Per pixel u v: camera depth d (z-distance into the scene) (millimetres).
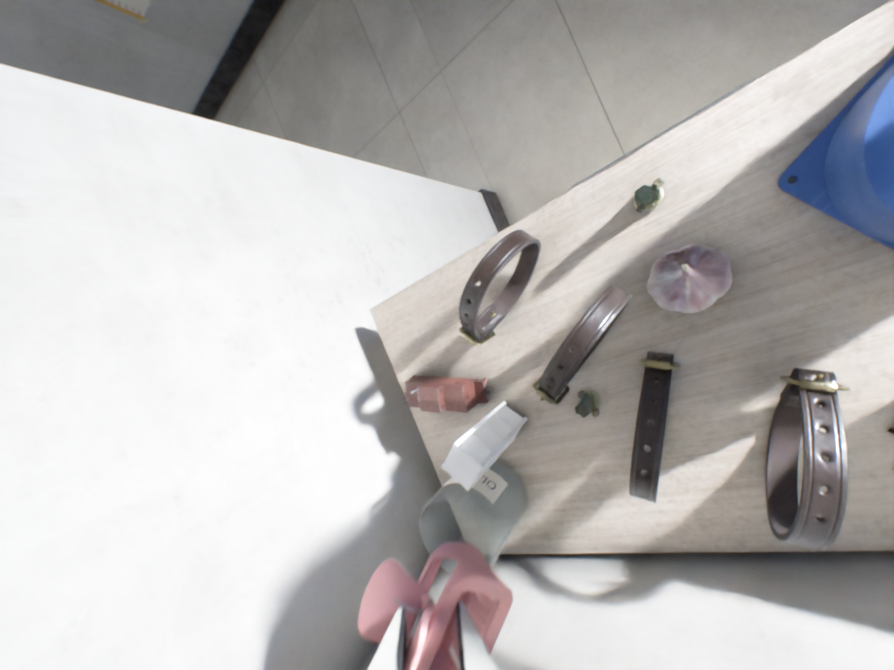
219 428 387
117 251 371
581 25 1026
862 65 247
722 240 303
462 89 1239
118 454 321
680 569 363
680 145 305
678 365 290
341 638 408
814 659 249
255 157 542
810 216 273
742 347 310
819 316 281
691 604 323
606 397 376
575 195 355
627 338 355
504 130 1192
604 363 371
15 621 253
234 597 348
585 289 367
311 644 384
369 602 218
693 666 275
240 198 499
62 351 316
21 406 288
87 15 1355
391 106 1396
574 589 393
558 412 406
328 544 432
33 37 1353
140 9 1401
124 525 309
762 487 321
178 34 1537
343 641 409
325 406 491
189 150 467
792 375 269
